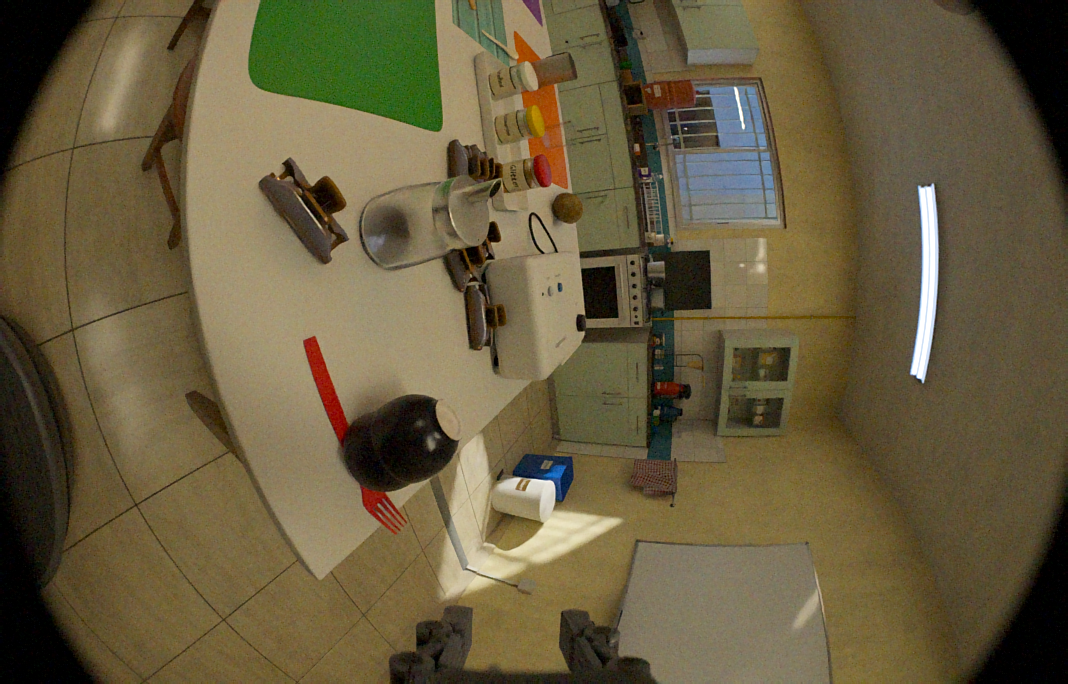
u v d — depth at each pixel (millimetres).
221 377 161
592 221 2320
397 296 328
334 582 883
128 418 369
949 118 449
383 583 1098
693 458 2392
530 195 649
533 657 1082
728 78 1983
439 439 244
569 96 2080
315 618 758
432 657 76
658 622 1154
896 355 1452
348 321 271
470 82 429
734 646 894
